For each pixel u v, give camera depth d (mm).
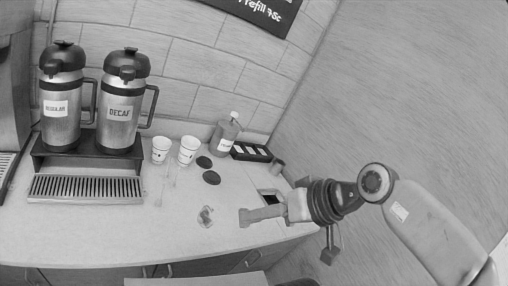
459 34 245
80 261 504
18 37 405
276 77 1103
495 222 198
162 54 833
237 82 1058
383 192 170
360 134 841
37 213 544
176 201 827
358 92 828
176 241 687
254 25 844
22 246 442
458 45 276
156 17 702
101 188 707
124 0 602
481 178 288
